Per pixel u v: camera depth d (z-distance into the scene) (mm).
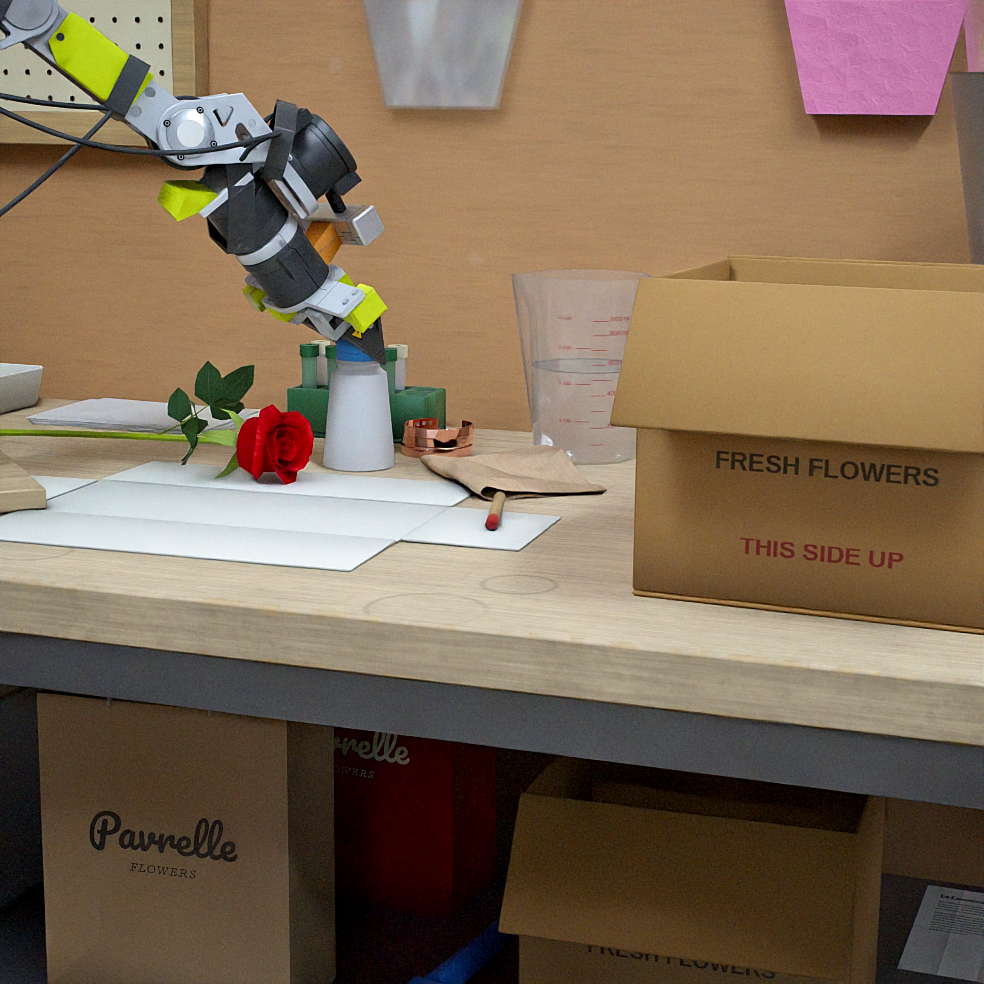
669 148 1704
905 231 1648
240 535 1327
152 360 1923
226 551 1282
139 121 1424
